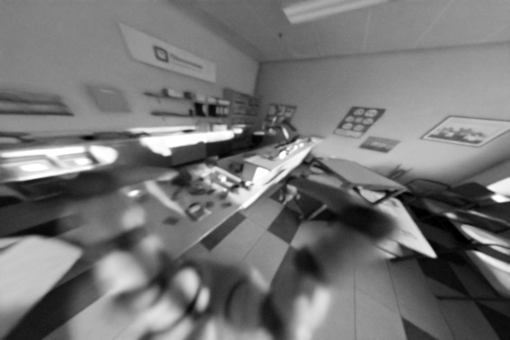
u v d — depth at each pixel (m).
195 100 2.187
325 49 2.136
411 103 2.062
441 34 1.488
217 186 1.170
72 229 1.221
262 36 1.999
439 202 1.802
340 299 0.982
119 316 0.253
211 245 1.240
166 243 0.658
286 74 2.865
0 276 0.533
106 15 1.284
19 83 1.168
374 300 1.002
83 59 1.333
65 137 1.490
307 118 3.055
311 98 2.813
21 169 1.266
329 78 2.484
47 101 1.317
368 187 1.053
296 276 0.279
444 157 2.136
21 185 1.299
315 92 2.719
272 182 2.041
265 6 1.417
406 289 1.096
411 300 1.030
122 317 0.255
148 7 1.440
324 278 0.251
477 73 1.644
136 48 1.537
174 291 0.325
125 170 0.336
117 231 0.272
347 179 1.072
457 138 1.963
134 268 0.275
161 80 1.899
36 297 0.644
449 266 1.335
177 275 0.357
